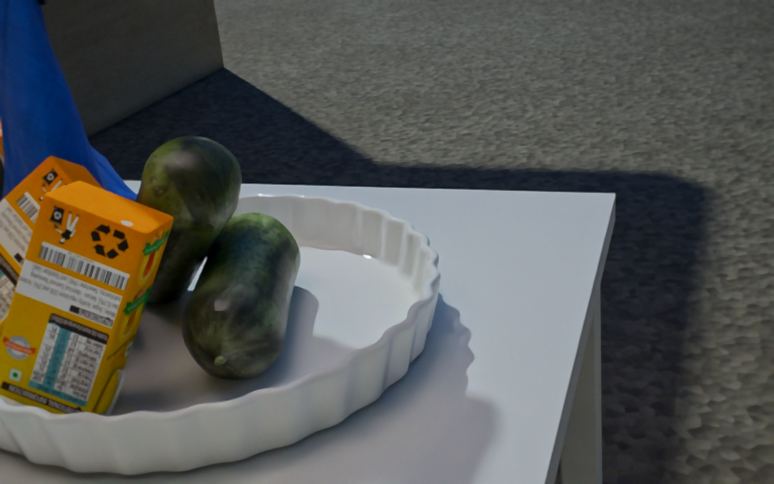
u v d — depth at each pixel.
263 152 3.254
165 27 4.050
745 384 1.730
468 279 0.608
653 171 2.745
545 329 0.541
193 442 0.438
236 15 5.805
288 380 0.501
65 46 3.472
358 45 4.703
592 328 0.724
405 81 3.967
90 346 0.456
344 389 0.458
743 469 1.518
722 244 2.264
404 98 3.725
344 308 0.570
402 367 0.497
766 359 1.799
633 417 1.666
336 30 5.101
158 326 0.572
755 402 1.678
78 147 0.588
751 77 3.523
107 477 0.453
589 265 0.610
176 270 0.551
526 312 0.561
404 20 5.181
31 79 0.574
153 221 0.461
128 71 3.825
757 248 2.228
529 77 3.836
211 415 0.431
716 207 2.467
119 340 0.467
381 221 0.627
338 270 0.620
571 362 0.506
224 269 0.518
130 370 0.527
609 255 2.265
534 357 0.514
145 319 0.582
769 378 1.741
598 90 3.567
